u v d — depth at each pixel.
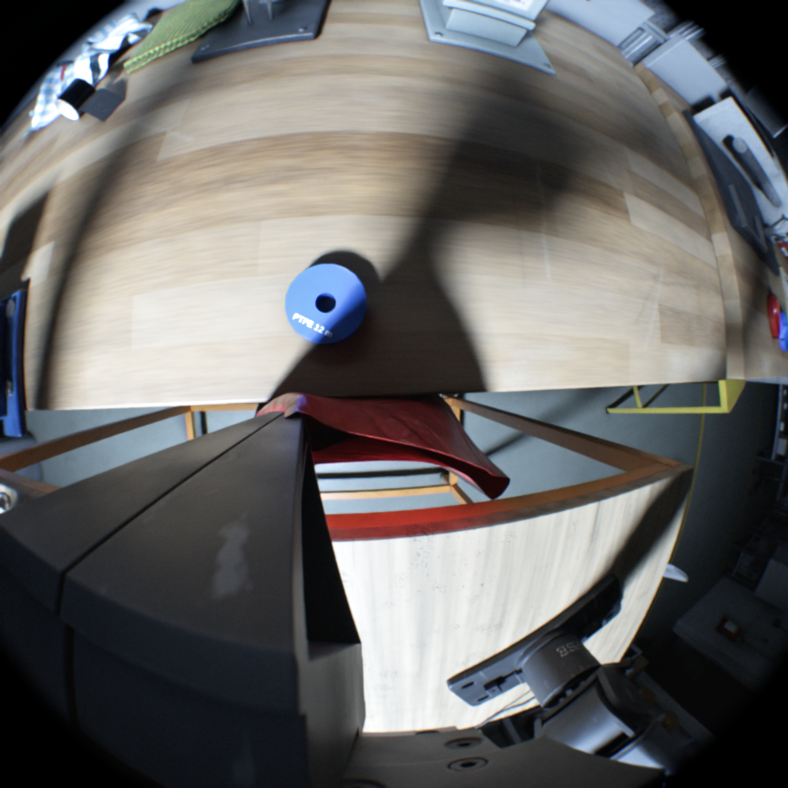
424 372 0.207
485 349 0.212
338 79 0.175
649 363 0.241
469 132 0.197
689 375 0.256
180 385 0.182
